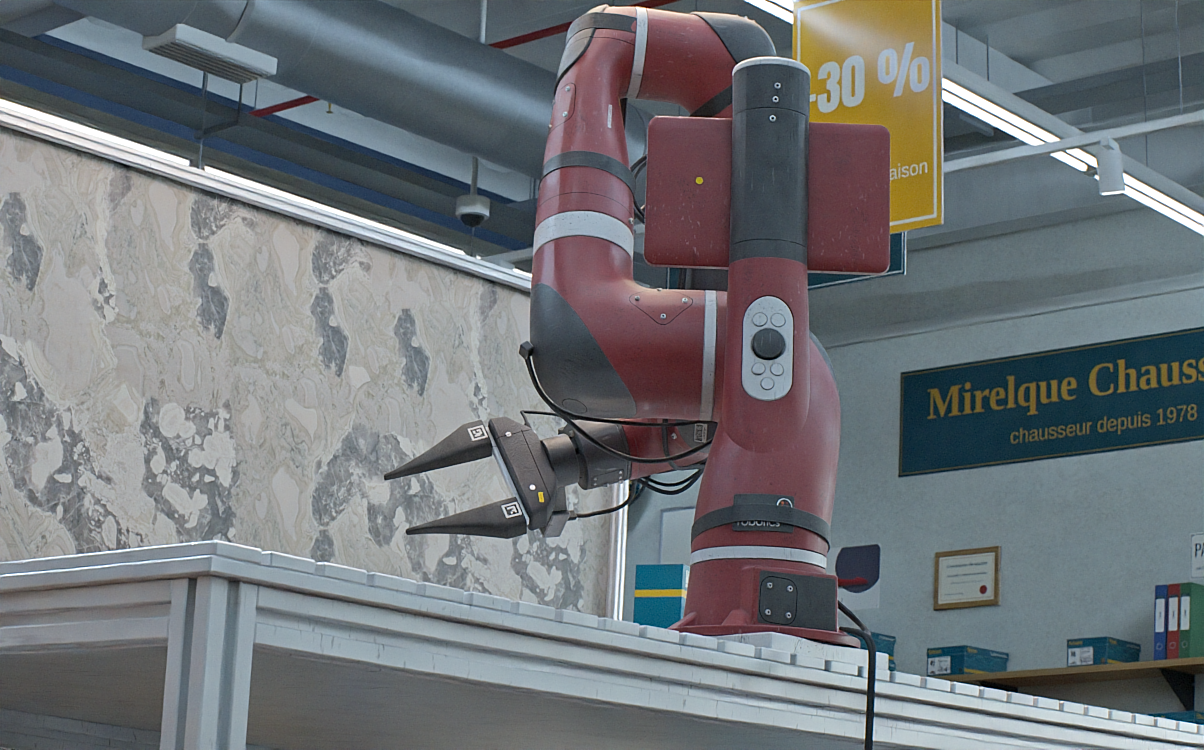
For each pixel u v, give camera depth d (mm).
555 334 2620
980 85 8602
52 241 3472
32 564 2072
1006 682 10596
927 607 11212
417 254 3930
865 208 2601
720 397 2583
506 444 2891
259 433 3672
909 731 2477
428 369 3920
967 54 10444
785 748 3081
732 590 2435
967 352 11369
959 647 10635
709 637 2272
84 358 3480
